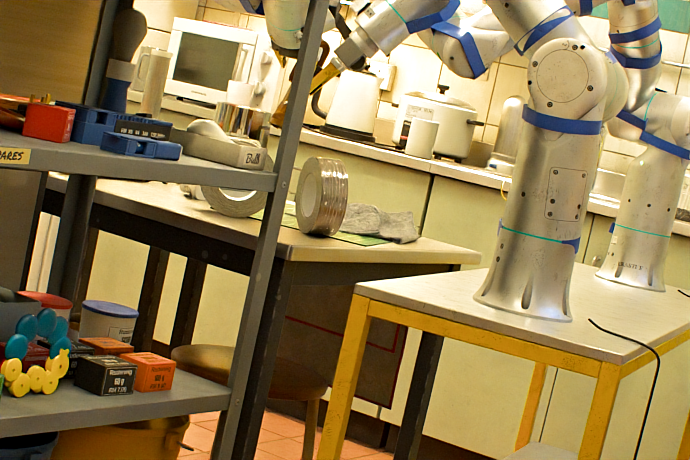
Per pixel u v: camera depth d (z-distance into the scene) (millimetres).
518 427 3828
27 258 2420
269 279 2291
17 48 2204
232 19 5012
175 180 1946
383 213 2781
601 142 4180
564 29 2194
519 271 2123
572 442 3745
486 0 2251
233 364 2225
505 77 4461
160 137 1962
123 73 2236
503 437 3850
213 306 4362
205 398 2132
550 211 2109
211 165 2047
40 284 4712
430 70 4599
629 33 2874
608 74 2104
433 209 3982
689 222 3689
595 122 2102
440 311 2022
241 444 2310
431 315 2031
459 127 4274
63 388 1979
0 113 1875
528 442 3333
